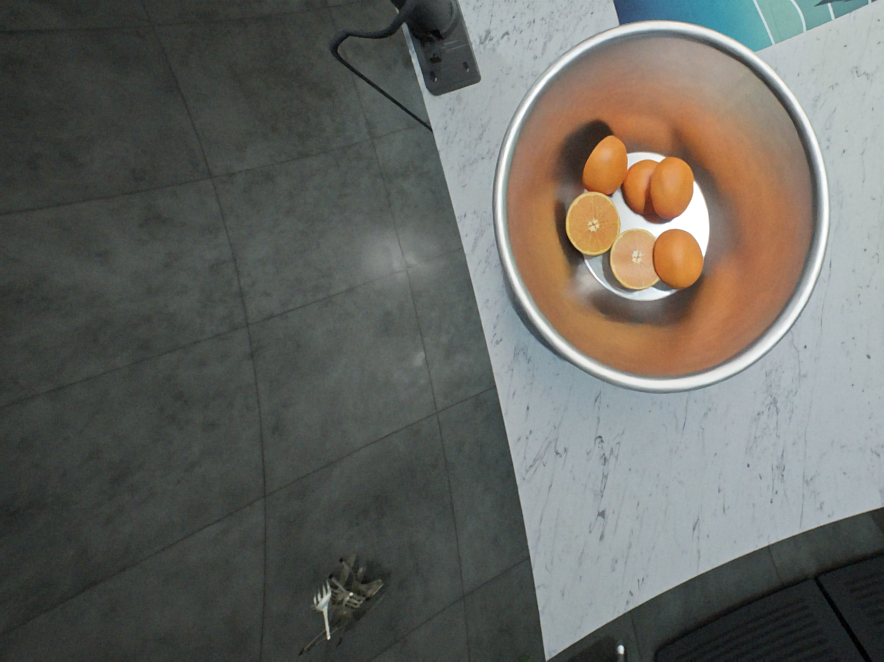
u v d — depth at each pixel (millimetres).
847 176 356
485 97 370
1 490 1127
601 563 309
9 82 1267
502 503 1092
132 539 1104
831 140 361
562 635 304
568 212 304
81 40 1288
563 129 272
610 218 320
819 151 222
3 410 1151
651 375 208
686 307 298
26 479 1129
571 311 246
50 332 1175
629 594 307
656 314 303
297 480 1110
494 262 345
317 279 1189
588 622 305
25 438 1141
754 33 377
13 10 1295
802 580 1067
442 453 1112
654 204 310
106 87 1270
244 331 1169
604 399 327
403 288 1183
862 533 1083
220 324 1172
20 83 1268
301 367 1152
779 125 240
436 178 1236
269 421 1133
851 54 373
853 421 324
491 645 1050
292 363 1154
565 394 328
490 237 349
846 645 909
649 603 1058
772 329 210
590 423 324
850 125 363
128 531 1107
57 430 1142
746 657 939
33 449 1138
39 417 1147
